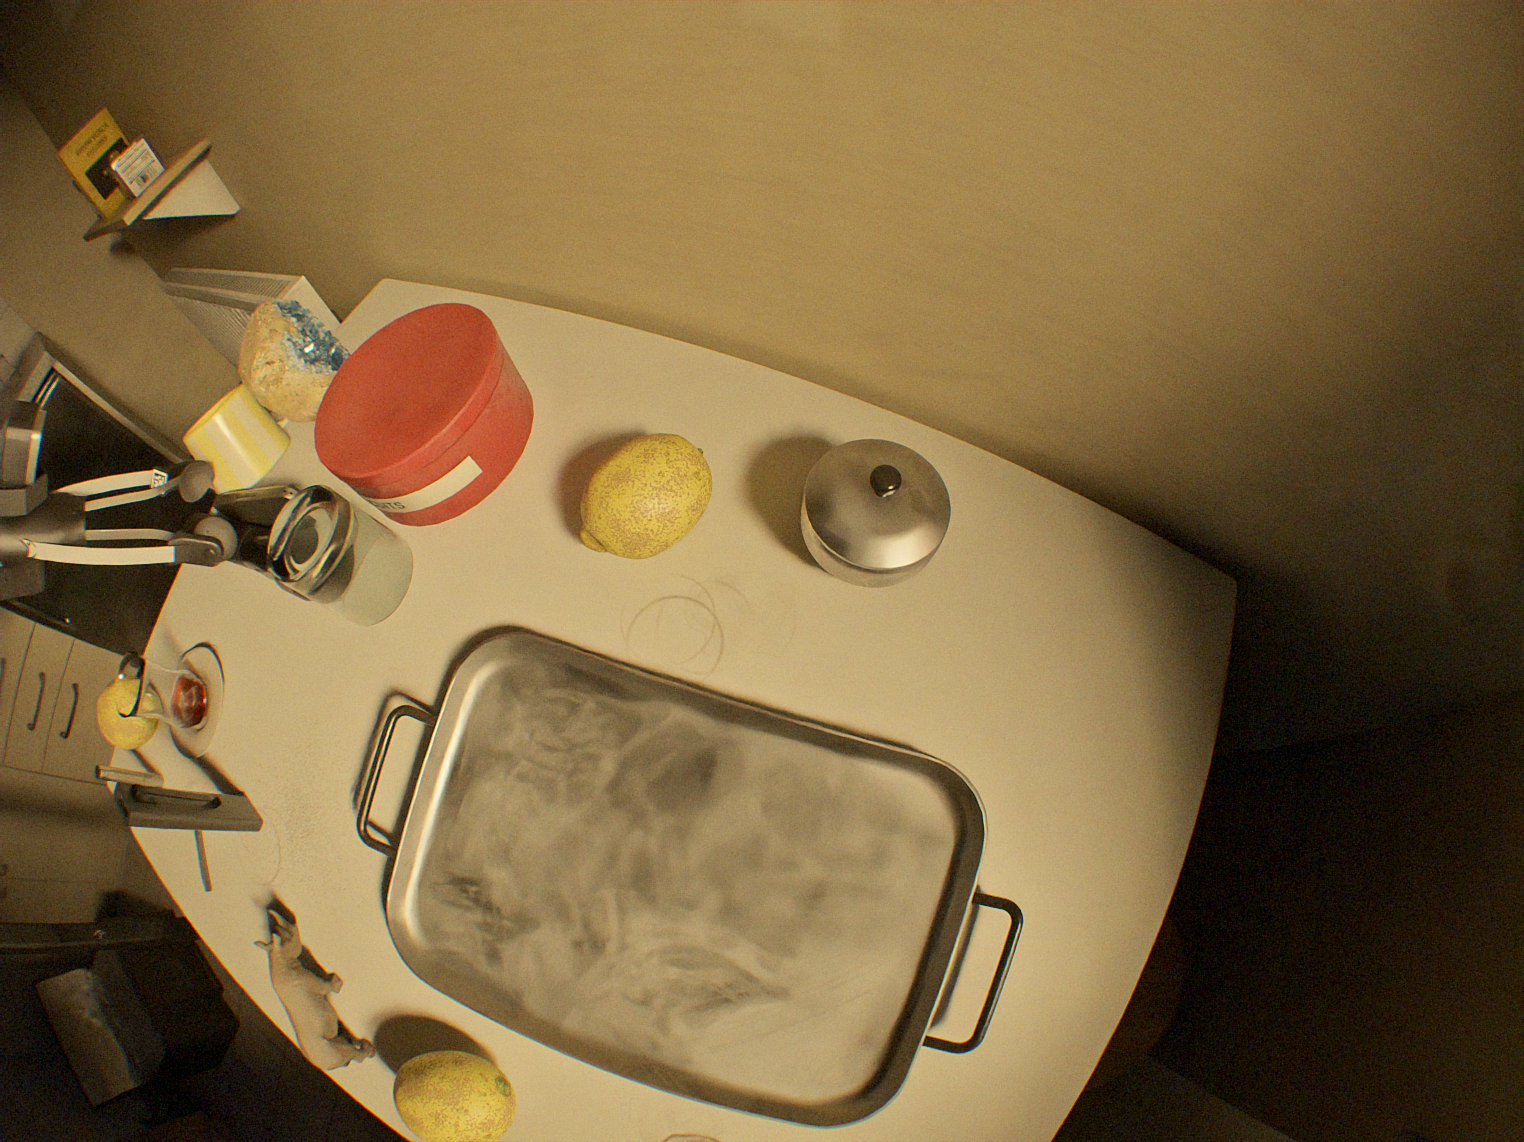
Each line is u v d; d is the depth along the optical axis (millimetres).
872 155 242
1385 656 342
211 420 315
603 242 382
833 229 302
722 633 368
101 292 616
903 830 325
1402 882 299
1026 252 258
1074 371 318
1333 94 82
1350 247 136
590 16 190
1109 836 322
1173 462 337
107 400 634
